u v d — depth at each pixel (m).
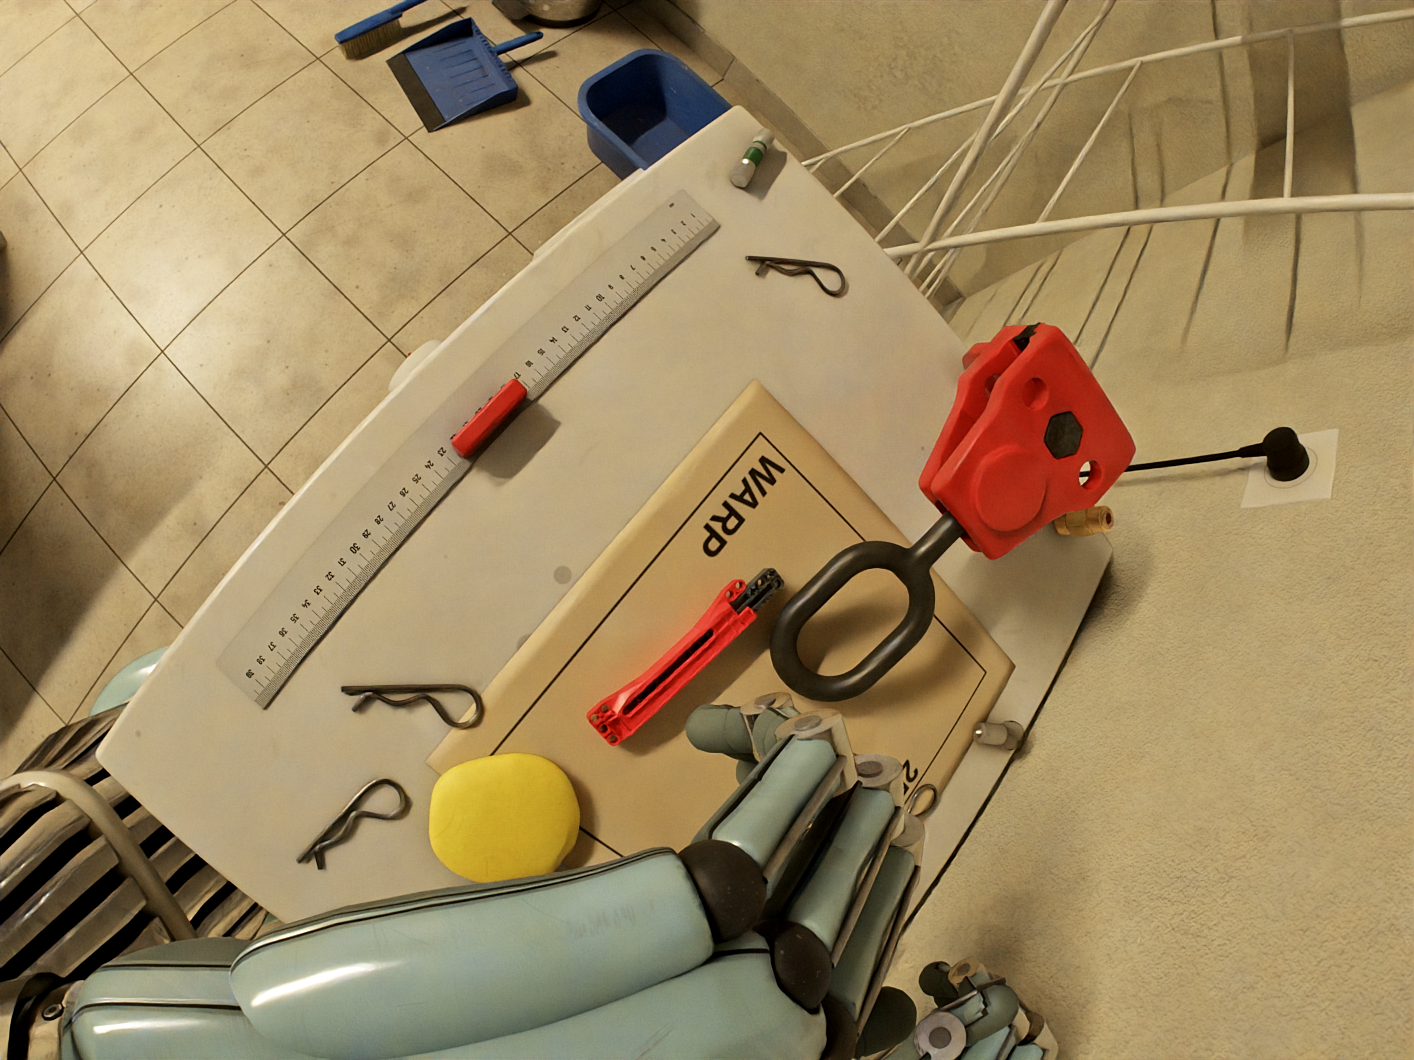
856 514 0.411
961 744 0.430
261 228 1.009
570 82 1.256
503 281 1.177
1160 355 0.665
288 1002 0.062
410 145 1.123
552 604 0.341
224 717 0.272
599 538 0.353
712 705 0.172
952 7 0.925
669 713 0.358
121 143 0.891
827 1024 0.092
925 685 0.422
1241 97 0.700
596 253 0.365
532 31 1.232
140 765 0.251
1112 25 0.764
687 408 0.378
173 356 0.938
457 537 0.326
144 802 0.249
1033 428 0.320
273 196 1.018
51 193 0.830
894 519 0.424
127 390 0.901
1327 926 0.194
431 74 1.140
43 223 0.825
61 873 0.300
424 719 0.311
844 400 0.417
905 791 0.410
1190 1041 0.209
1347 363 0.399
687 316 0.383
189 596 0.927
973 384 0.355
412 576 0.316
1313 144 0.614
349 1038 0.062
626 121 1.292
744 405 0.389
